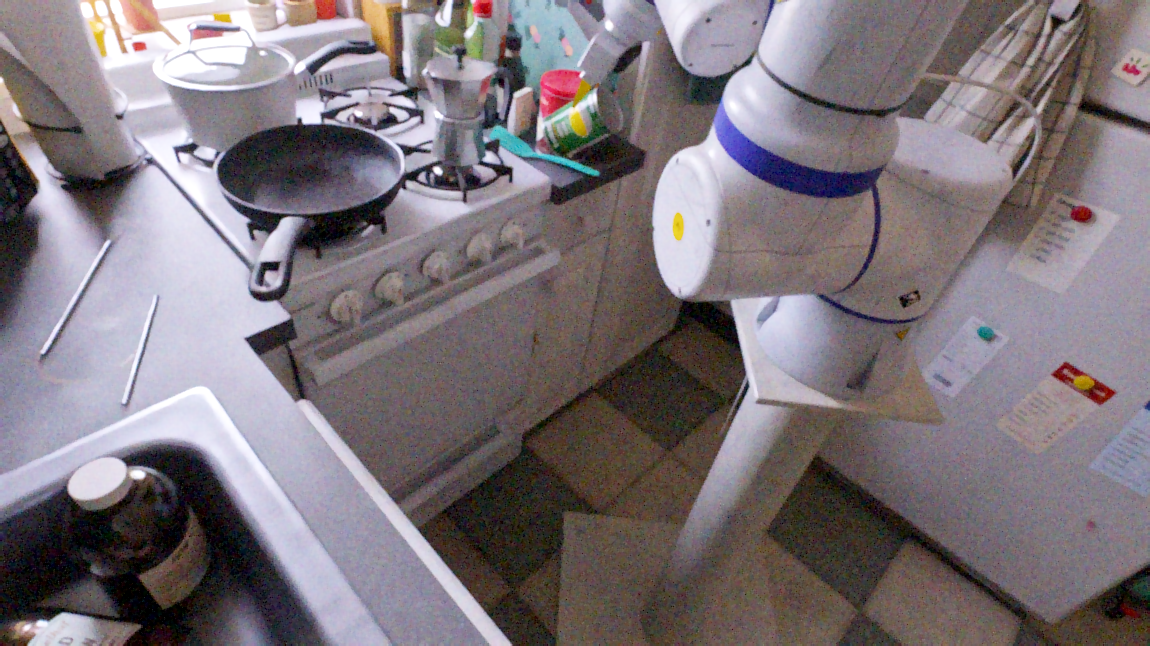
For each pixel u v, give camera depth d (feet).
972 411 4.516
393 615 1.812
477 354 4.097
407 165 3.595
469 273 3.594
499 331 4.134
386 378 3.559
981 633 5.045
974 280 4.139
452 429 4.399
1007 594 5.150
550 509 5.436
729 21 2.241
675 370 6.849
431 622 1.809
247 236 2.949
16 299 2.552
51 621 1.833
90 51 2.897
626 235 4.881
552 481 5.645
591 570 5.031
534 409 5.455
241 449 2.143
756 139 1.721
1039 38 3.253
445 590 1.881
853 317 2.321
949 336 4.411
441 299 3.521
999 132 3.461
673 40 2.371
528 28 4.028
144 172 3.316
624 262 5.109
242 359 2.452
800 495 5.829
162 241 2.920
